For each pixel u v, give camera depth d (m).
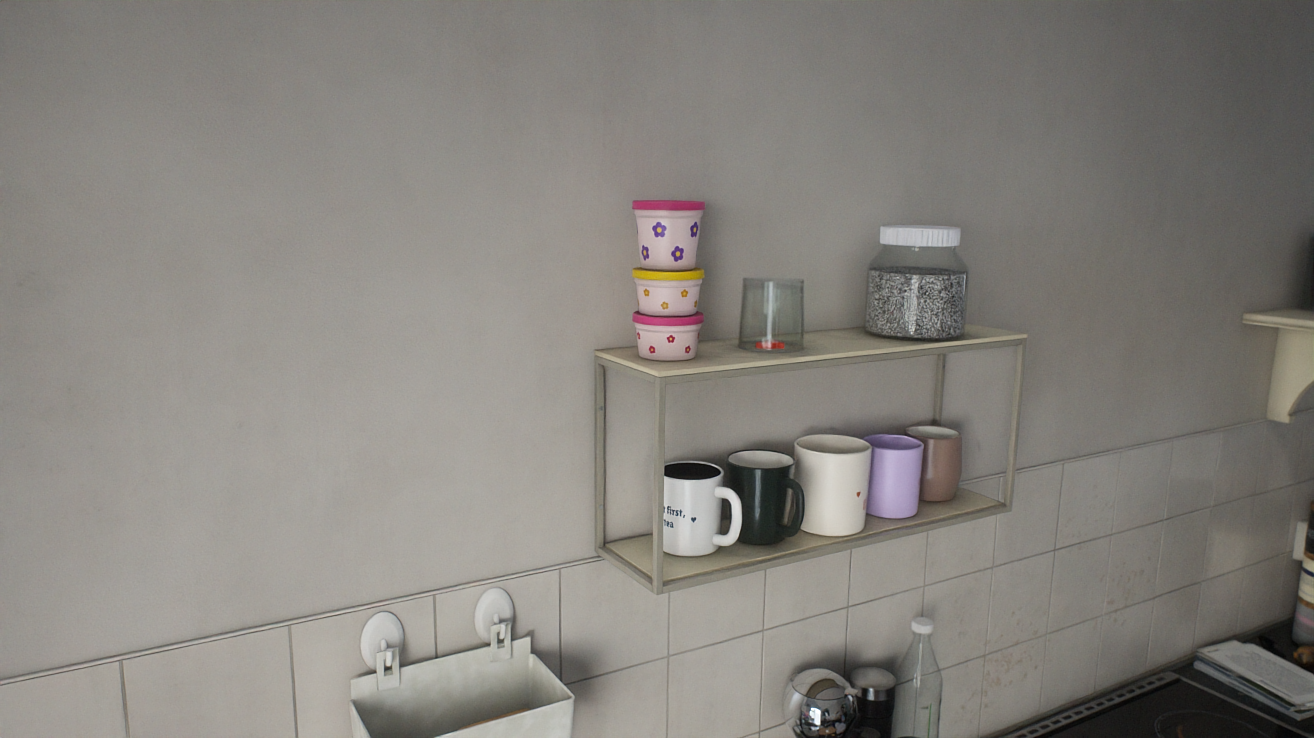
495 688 1.137
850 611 1.443
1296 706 1.759
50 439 0.885
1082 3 1.480
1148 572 1.833
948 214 1.413
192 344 0.931
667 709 1.299
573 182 1.104
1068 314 1.592
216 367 0.946
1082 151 1.539
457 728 1.119
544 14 1.052
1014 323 1.528
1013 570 1.624
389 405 1.040
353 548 1.047
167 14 0.873
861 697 1.406
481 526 1.120
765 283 1.267
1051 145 1.500
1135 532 1.788
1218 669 1.898
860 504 1.230
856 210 1.324
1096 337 1.641
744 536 1.198
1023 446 1.593
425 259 1.032
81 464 0.901
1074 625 1.742
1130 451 1.736
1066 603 1.717
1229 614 2.017
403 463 1.059
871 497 1.302
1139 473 1.762
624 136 1.126
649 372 1.046
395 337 1.030
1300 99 1.830
